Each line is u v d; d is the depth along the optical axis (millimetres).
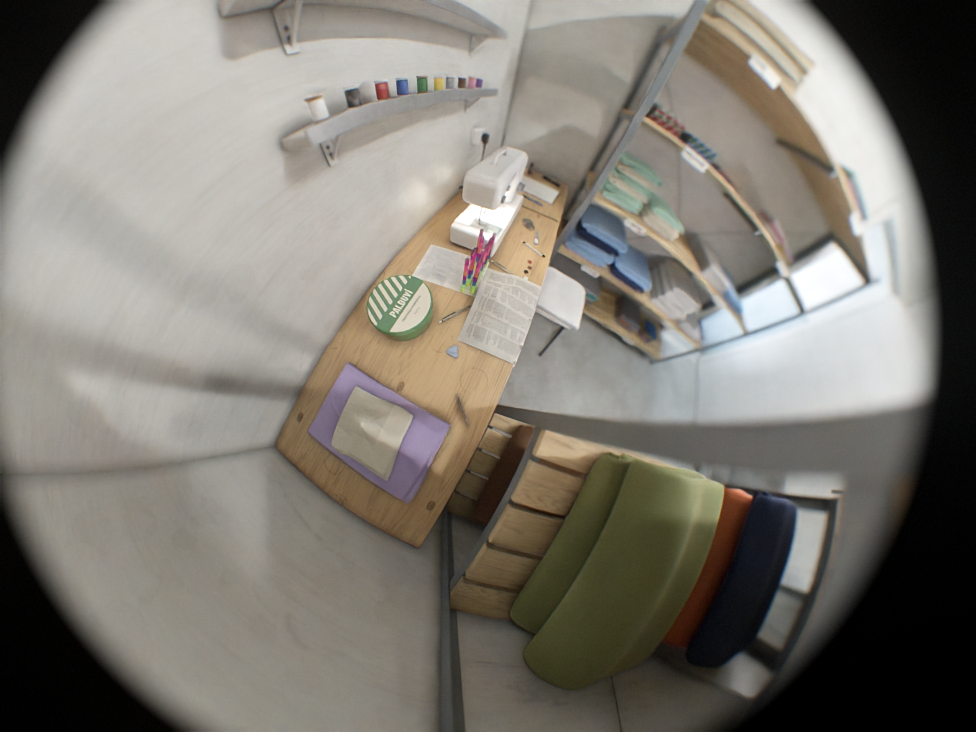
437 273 608
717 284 525
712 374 1099
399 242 611
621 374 1288
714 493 107
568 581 151
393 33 117
